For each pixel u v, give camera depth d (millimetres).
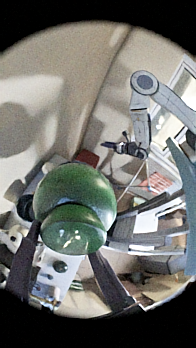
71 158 1143
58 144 592
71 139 794
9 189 267
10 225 260
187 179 170
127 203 1540
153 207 508
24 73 89
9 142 197
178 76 285
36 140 342
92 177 111
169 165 1103
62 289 139
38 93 192
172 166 1090
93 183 105
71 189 94
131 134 938
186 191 159
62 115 432
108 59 334
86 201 95
